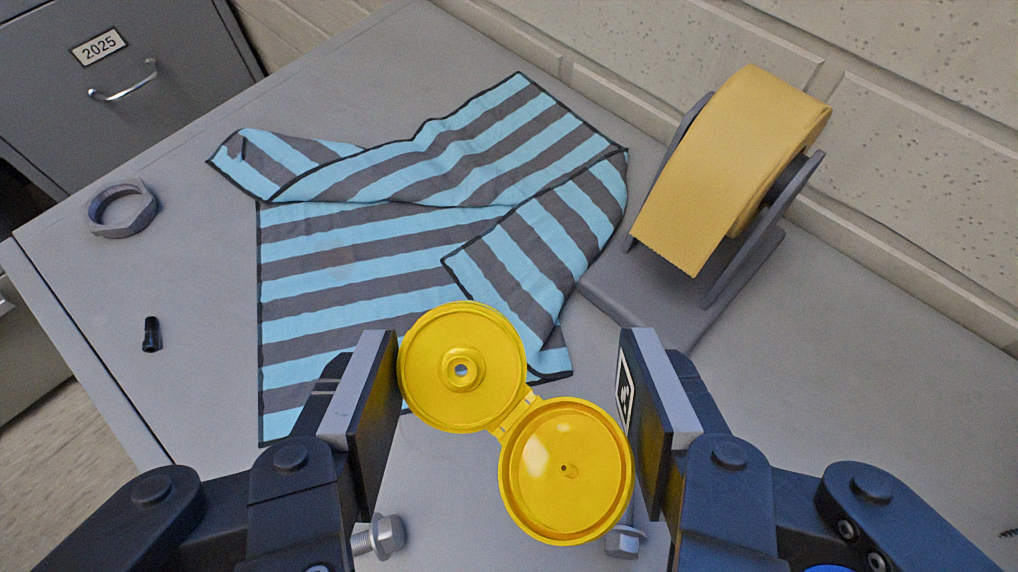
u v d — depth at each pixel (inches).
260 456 3.29
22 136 35.45
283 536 2.77
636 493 12.86
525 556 12.26
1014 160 11.40
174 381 14.53
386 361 4.46
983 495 12.65
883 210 14.28
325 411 3.97
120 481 43.65
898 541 2.70
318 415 3.93
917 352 14.41
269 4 35.67
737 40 14.03
